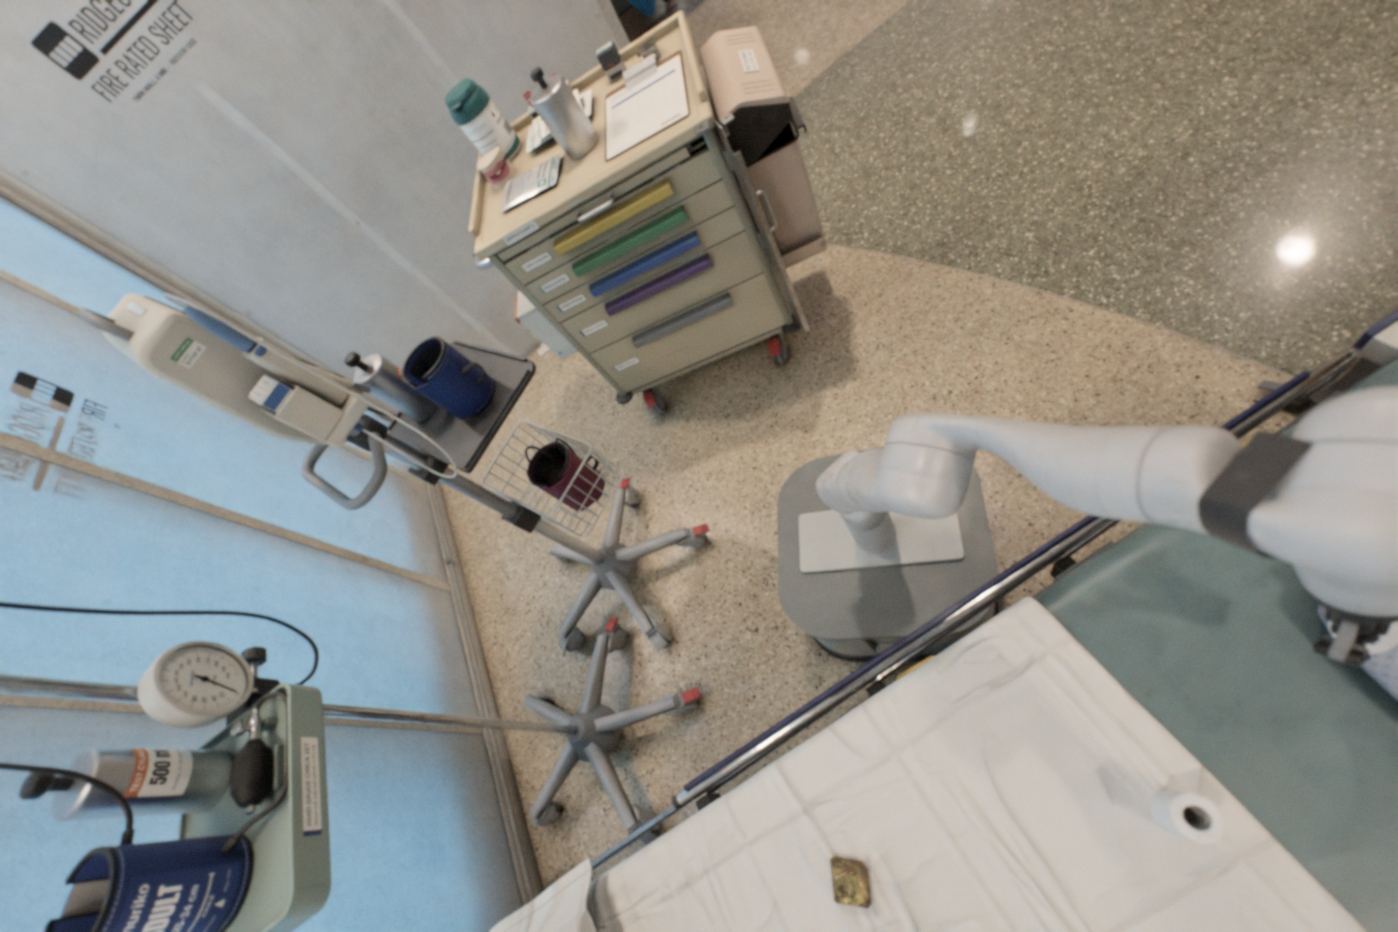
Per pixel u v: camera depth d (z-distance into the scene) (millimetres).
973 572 1122
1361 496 271
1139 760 630
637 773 1560
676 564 1792
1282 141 1512
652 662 1684
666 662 1663
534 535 2124
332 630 1516
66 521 1134
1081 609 715
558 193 1337
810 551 1282
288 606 1447
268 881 650
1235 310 1388
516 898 1459
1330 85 1518
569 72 1929
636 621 1768
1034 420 1490
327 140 1773
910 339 1762
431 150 1913
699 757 1504
